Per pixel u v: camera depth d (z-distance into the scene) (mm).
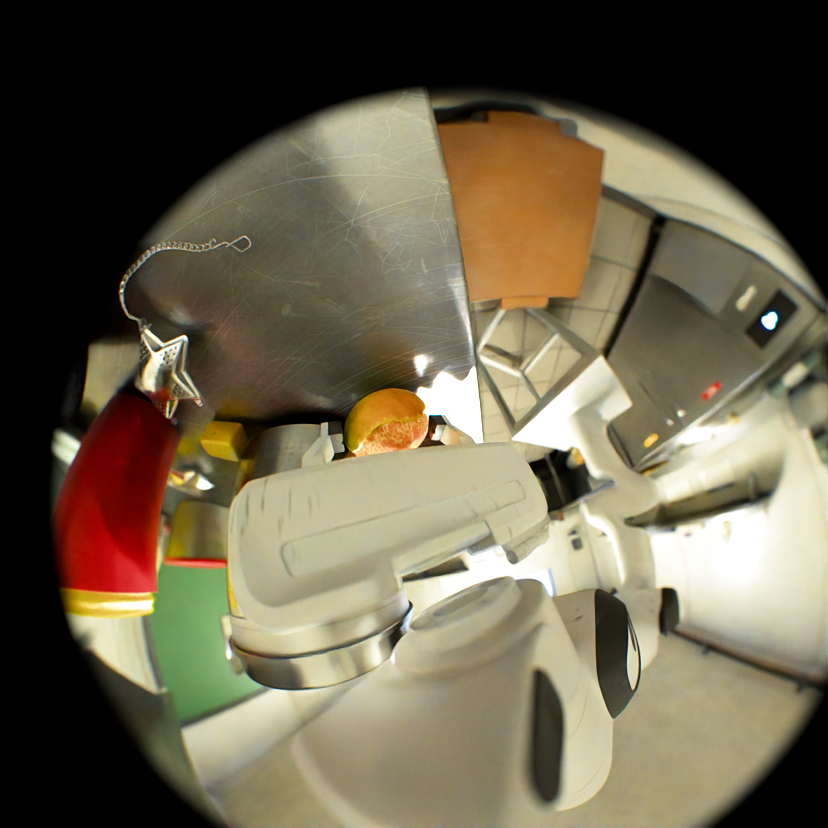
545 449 2319
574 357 893
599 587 2397
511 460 131
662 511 1081
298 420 116
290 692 597
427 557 62
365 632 94
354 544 64
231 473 119
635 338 487
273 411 94
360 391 119
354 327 70
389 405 98
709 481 571
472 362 122
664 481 1026
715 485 523
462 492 97
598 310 528
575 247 99
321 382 96
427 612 85
